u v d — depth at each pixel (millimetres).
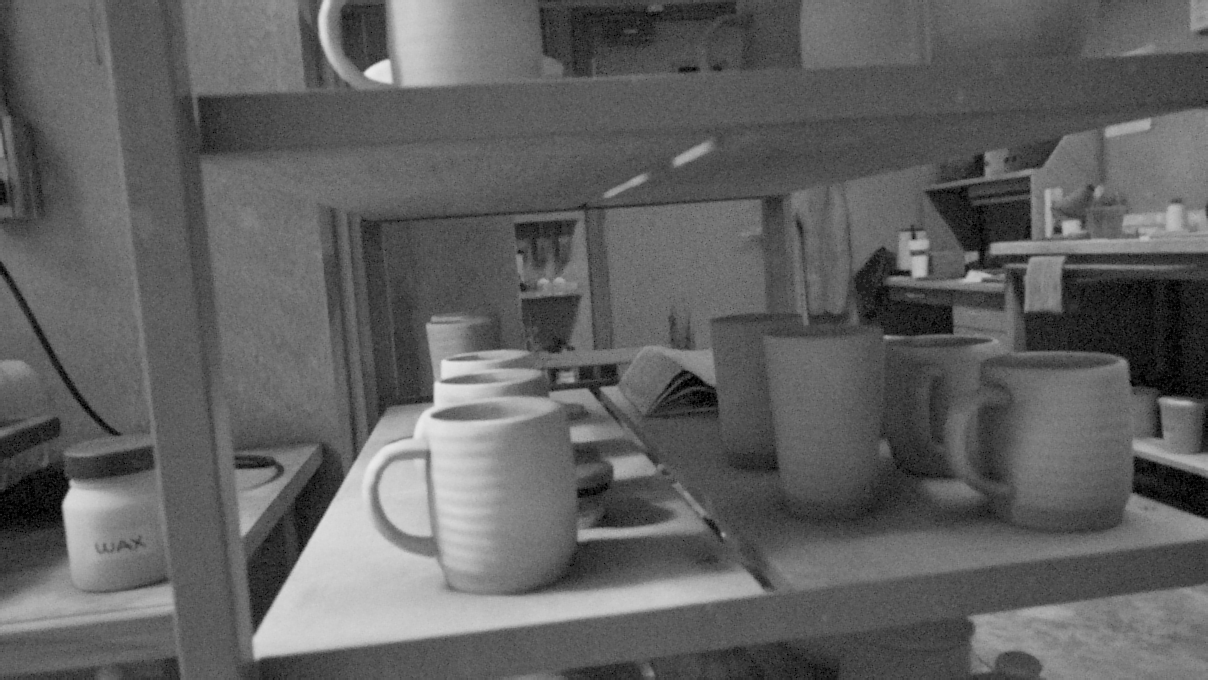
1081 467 508
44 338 873
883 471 678
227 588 380
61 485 761
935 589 451
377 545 584
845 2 633
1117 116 516
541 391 632
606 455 794
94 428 991
